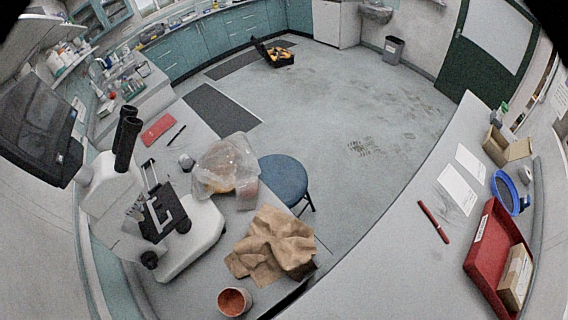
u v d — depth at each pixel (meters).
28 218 0.207
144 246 0.458
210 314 0.516
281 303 1.164
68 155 0.182
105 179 0.256
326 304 0.359
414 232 0.390
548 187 0.223
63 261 0.291
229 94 2.124
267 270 0.549
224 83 2.265
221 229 0.601
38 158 0.101
